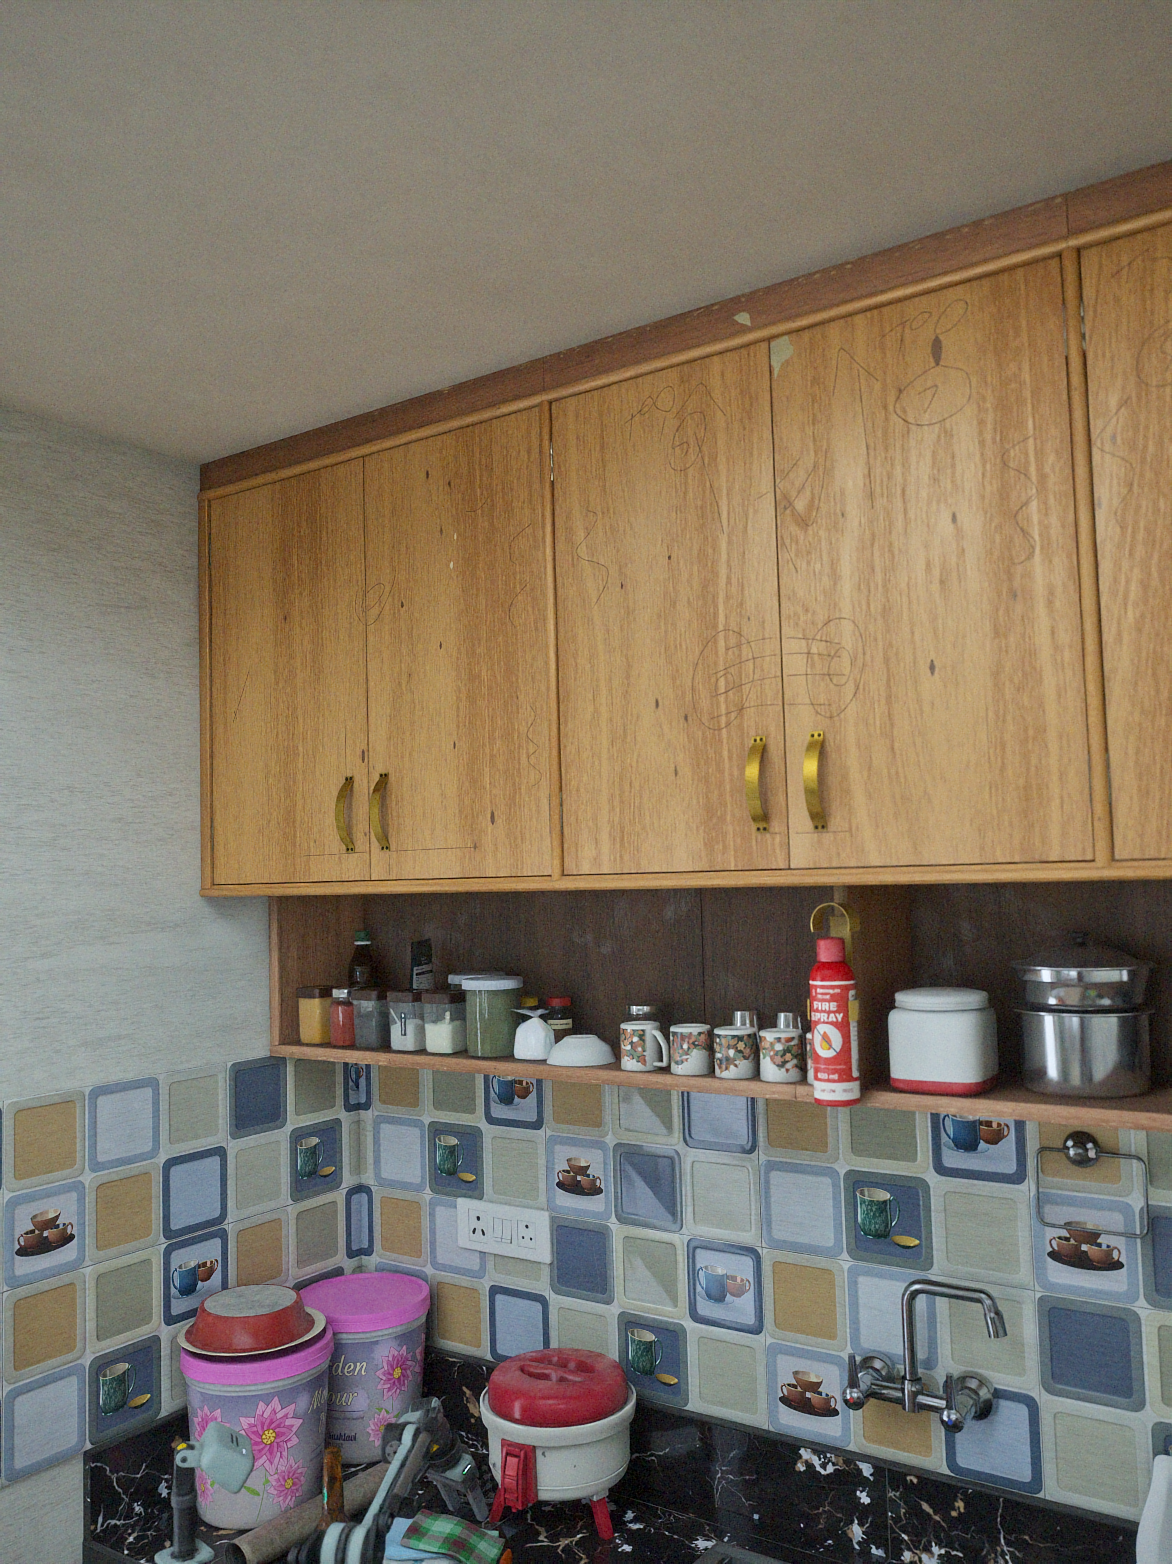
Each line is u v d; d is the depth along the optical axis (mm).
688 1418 2235
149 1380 2270
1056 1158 1915
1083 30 1262
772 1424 2158
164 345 1938
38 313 1818
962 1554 1955
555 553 1993
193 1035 2401
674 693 1859
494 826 2040
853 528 1710
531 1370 2230
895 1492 2018
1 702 2125
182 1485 1724
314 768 2281
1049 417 1568
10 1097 2095
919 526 1657
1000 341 1607
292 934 2583
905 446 1673
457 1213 2558
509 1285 2489
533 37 1249
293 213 1565
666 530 1878
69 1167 2168
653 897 2337
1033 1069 1774
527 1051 2218
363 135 1405
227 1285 2421
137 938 2313
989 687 1597
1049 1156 1921
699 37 1256
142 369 2026
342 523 2265
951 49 1285
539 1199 2455
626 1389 2190
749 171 1500
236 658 2413
